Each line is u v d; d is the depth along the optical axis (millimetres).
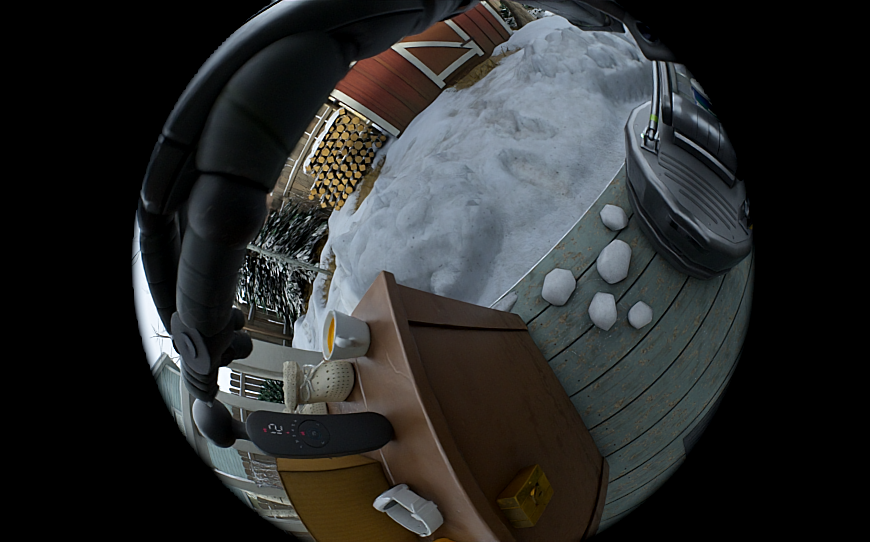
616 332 360
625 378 289
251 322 2559
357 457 145
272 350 349
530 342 476
